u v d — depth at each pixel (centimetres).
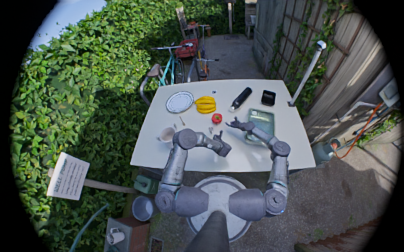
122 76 130.8
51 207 43.9
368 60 28.8
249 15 290.7
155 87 211.2
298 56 95.9
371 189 79.8
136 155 84.2
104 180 107.0
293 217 100.2
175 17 253.8
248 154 72.7
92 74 88.5
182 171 41.9
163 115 100.4
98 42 85.2
